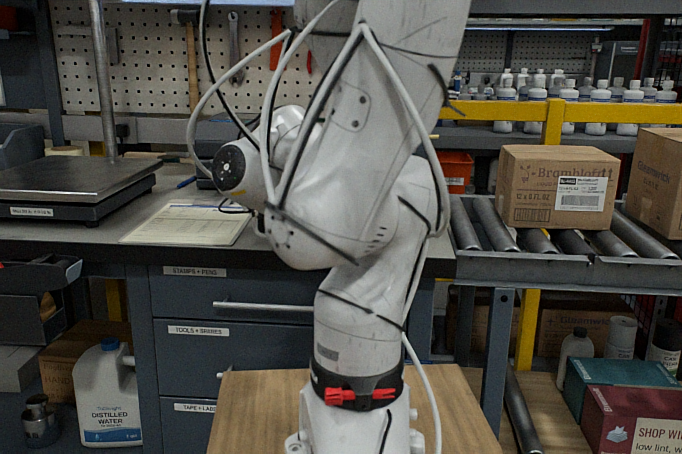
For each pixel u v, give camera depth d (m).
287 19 1.709
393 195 0.629
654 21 2.190
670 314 2.385
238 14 1.716
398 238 0.658
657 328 1.536
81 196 1.163
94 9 1.413
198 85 1.789
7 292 1.086
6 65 1.821
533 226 1.272
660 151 1.255
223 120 1.537
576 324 2.186
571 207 1.253
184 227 1.214
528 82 2.092
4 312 1.091
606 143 1.904
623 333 1.520
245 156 0.828
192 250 1.111
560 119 1.789
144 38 1.761
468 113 1.813
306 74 1.752
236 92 1.786
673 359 1.527
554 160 1.226
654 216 1.272
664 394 1.379
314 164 0.586
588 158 1.226
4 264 1.142
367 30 0.539
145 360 1.253
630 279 1.146
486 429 0.807
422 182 0.673
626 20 3.850
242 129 0.810
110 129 1.503
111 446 1.536
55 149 1.809
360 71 0.559
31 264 1.062
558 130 1.799
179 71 1.781
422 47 0.532
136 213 1.316
